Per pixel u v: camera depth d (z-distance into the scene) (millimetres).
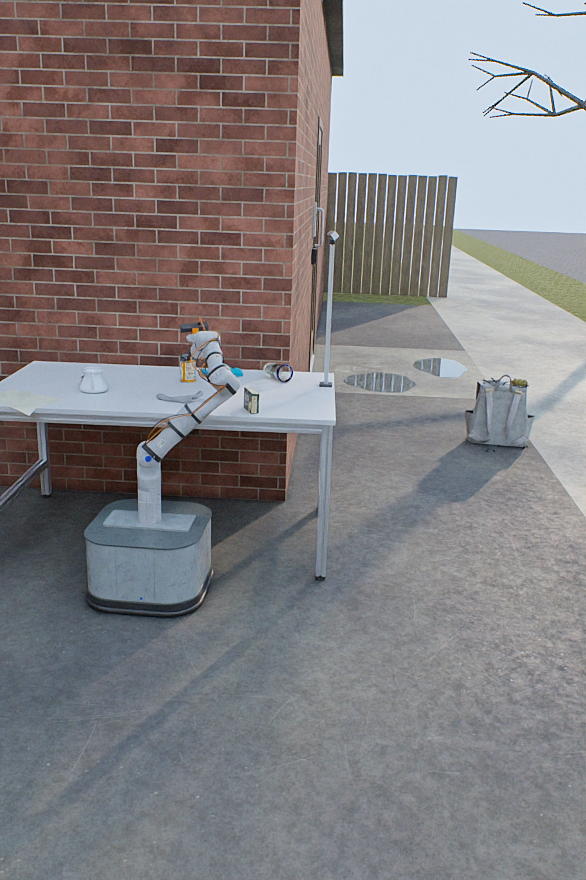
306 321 5999
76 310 4030
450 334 9312
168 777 2287
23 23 3635
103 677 2732
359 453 5092
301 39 3736
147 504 3178
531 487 4612
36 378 3701
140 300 3995
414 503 4321
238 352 4047
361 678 2776
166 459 4250
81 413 3241
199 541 3128
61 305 4027
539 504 4367
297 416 3244
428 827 2141
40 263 3968
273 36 3591
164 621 3089
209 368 3136
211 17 3582
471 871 2008
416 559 3674
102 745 2406
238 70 3643
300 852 2047
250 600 3266
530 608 3279
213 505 4203
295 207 3918
